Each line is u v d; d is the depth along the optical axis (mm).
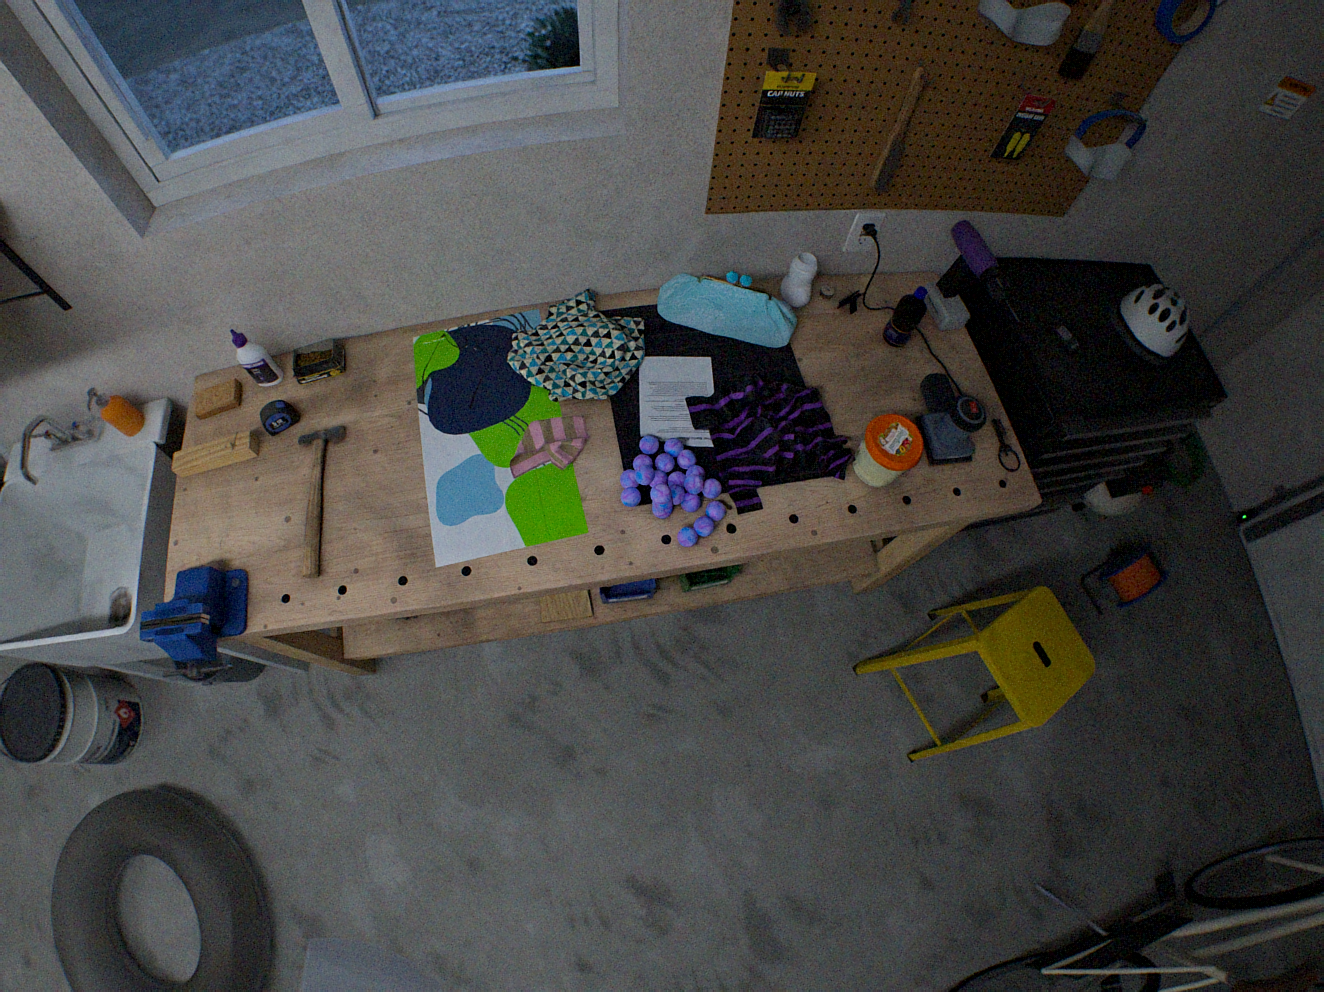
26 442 977
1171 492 2154
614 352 1143
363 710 1782
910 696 1634
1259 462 1965
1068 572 2009
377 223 955
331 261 1007
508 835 1667
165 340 1054
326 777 1698
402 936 1535
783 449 1086
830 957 1546
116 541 1402
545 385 1137
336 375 1173
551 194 985
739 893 1621
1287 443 1809
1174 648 1903
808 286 1213
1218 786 1700
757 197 1039
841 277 1303
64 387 1065
